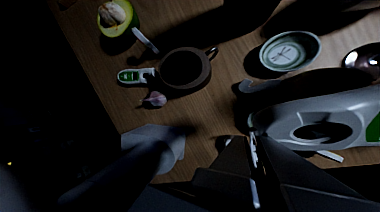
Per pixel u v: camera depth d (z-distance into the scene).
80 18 0.292
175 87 0.188
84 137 1.629
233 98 0.223
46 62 1.601
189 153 0.268
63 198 0.095
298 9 0.178
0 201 0.060
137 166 0.142
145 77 0.247
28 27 1.589
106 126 1.481
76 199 0.091
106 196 0.098
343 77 0.118
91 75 0.312
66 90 1.579
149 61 0.259
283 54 0.185
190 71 0.170
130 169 0.133
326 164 0.199
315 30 0.177
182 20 0.227
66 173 1.391
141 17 0.248
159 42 0.246
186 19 0.224
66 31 0.311
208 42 0.220
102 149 1.567
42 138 1.201
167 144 0.194
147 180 0.142
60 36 1.455
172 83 0.188
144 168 0.146
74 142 1.408
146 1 0.240
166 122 0.272
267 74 0.202
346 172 0.881
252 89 0.193
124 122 0.306
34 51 1.630
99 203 0.092
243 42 0.204
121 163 0.139
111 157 1.544
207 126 0.246
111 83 0.297
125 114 0.301
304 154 0.206
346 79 0.116
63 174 1.367
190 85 0.180
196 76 0.168
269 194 1.060
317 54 0.163
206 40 0.220
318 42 0.160
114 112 0.310
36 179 0.988
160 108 0.270
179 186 1.318
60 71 1.553
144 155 0.165
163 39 0.243
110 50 0.283
